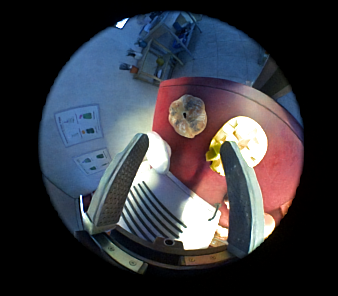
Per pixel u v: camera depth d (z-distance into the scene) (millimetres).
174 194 158
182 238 55
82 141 443
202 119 99
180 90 125
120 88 576
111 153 956
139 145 61
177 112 123
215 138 87
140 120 1141
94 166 708
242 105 57
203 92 95
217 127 99
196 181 158
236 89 54
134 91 753
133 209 93
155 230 67
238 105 62
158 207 117
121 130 946
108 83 410
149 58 495
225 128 73
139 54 306
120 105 726
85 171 551
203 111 98
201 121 101
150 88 902
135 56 307
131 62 404
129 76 545
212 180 125
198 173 149
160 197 142
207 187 137
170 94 147
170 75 945
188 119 110
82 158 483
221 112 86
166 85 146
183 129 120
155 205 118
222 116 87
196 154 143
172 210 117
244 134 51
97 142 670
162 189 164
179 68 789
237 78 333
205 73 581
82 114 330
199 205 134
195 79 93
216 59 351
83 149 485
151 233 58
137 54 292
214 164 105
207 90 88
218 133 83
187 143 153
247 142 50
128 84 618
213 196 127
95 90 332
